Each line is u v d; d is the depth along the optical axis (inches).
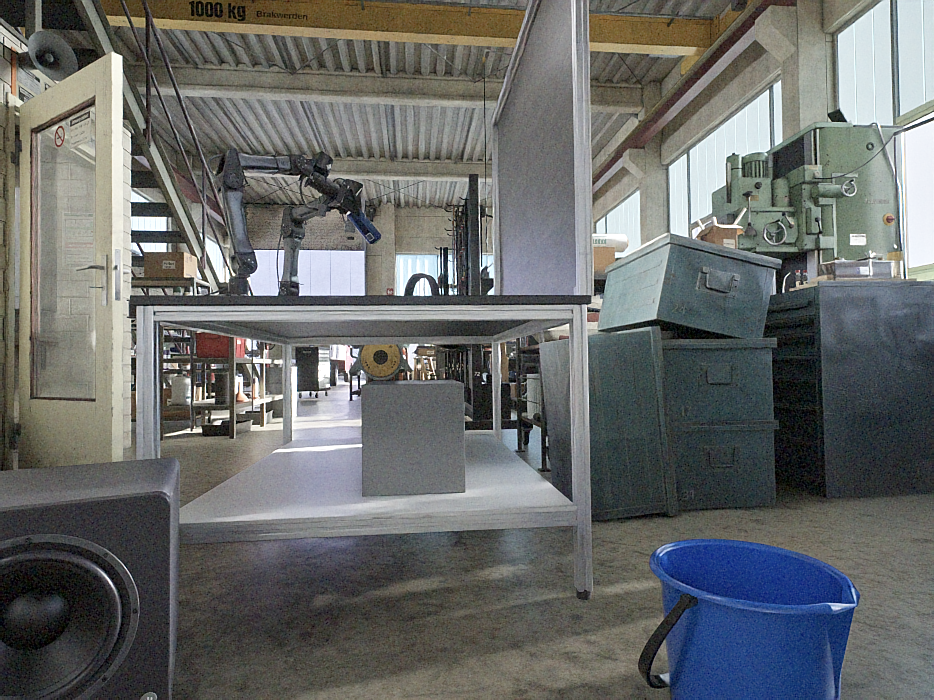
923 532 71.44
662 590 32.76
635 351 79.63
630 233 477.23
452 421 58.28
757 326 85.51
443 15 283.38
